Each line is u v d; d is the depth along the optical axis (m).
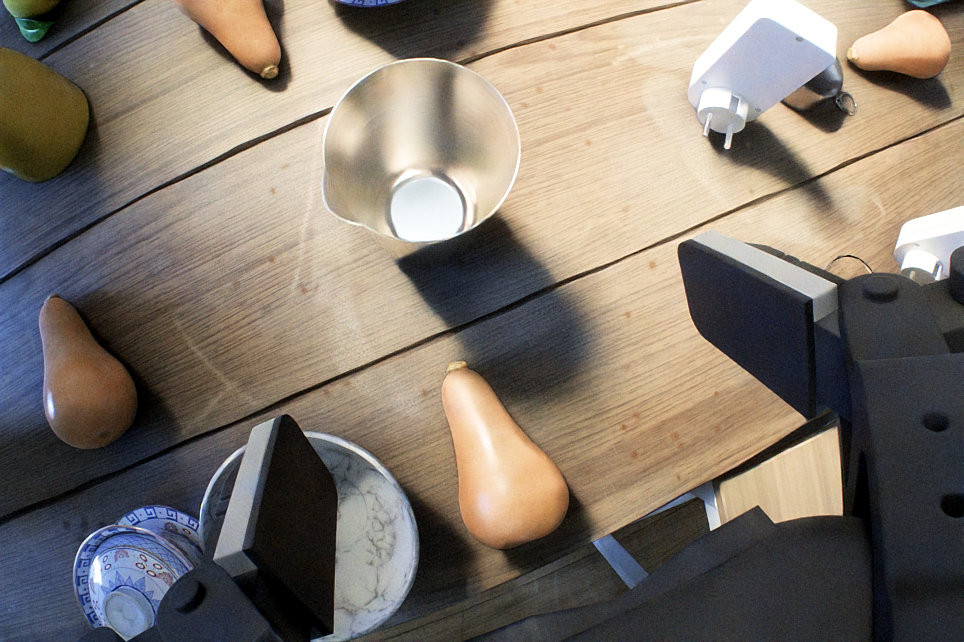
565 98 0.372
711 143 0.381
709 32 0.388
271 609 0.063
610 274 0.368
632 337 0.367
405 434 0.350
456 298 0.357
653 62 0.381
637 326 0.368
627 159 0.374
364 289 0.352
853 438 0.050
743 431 0.372
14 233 0.328
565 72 0.373
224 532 0.068
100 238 0.335
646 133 0.377
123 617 0.244
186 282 0.341
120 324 0.334
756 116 0.353
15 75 0.251
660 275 0.372
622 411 0.364
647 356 0.368
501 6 0.372
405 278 0.355
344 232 0.353
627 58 0.379
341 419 0.346
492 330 0.359
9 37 0.332
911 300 0.055
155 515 0.303
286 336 0.346
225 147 0.348
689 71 0.383
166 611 0.055
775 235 0.383
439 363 0.354
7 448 0.318
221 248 0.344
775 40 0.269
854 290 0.062
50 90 0.286
